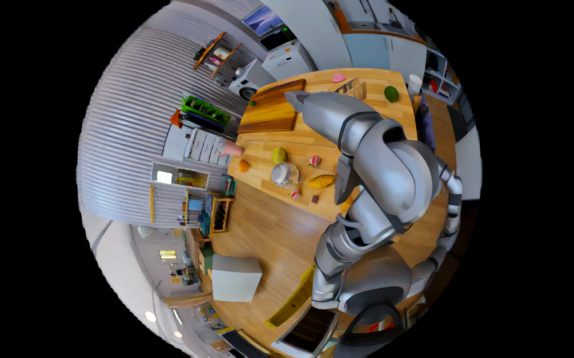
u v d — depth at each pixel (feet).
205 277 10.628
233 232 7.229
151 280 5.159
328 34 1.823
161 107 3.539
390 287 0.280
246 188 7.024
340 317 2.021
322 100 0.303
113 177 1.706
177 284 9.551
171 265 9.183
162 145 4.267
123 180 2.382
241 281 4.187
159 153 4.220
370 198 0.241
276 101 2.201
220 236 8.291
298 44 2.758
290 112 1.914
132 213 2.841
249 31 2.784
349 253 0.324
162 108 3.600
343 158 0.381
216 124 5.292
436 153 1.497
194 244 7.864
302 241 4.381
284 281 4.337
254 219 6.205
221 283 3.801
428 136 0.663
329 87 1.616
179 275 10.427
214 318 7.480
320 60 3.279
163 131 4.113
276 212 5.426
